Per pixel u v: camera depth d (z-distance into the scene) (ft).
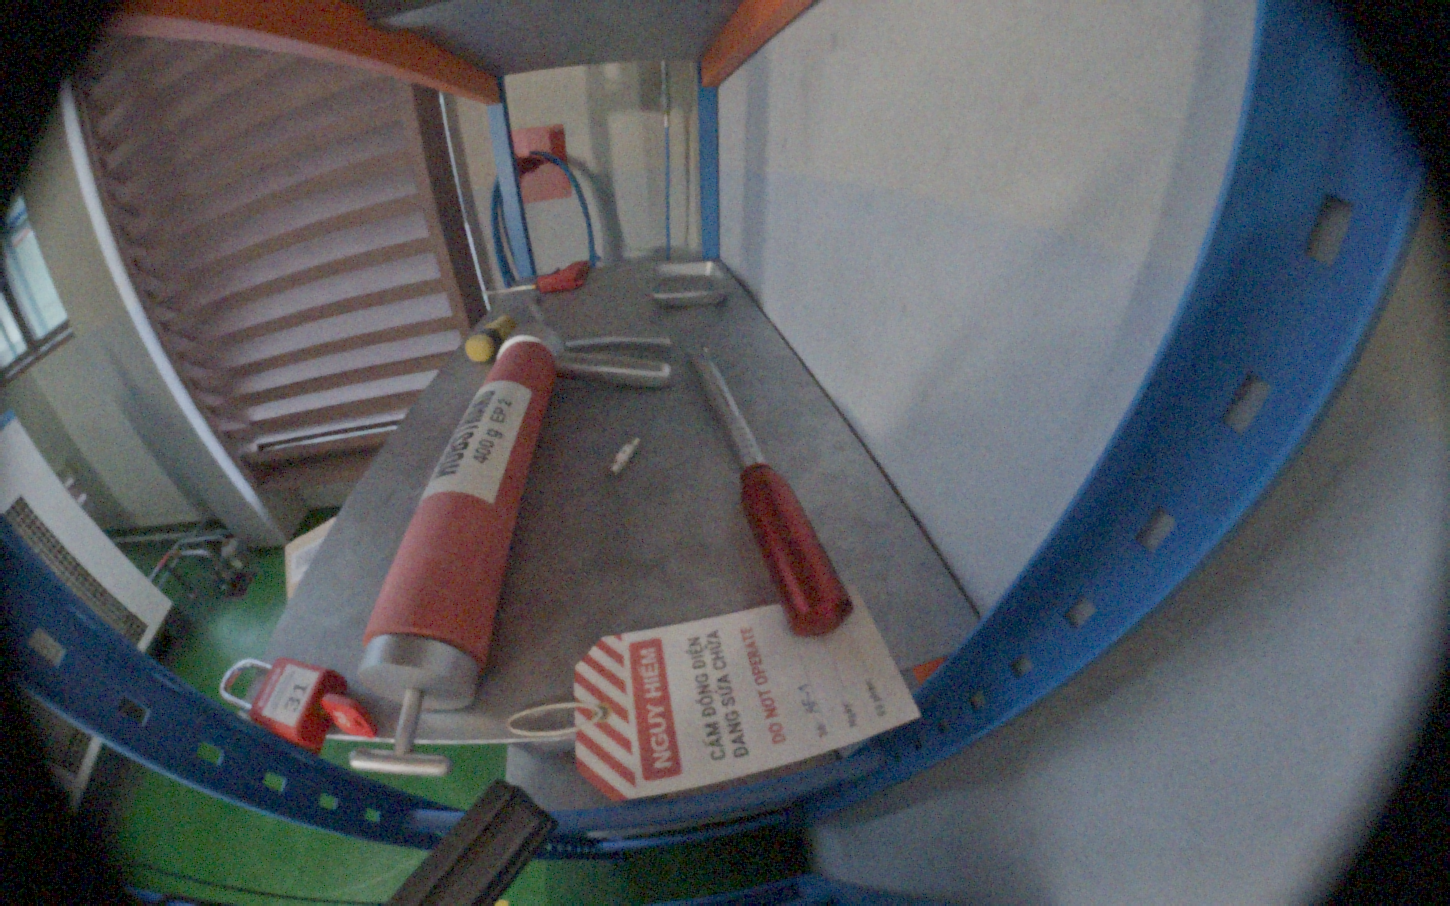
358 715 0.412
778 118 1.253
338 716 0.419
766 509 0.713
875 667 0.570
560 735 0.489
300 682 0.427
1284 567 0.194
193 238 2.018
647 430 1.072
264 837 1.553
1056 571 0.456
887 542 0.769
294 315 2.789
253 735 0.399
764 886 1.667
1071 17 0.280
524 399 0.923
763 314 1.836
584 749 0.474
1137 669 0.343
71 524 1.454
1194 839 0.212
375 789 0.642
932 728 0.763
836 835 1.509
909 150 0.656
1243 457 0.228
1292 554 0.187
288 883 1.364
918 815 0.834
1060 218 0.402
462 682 0.445
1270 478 0.165
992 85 0.433
